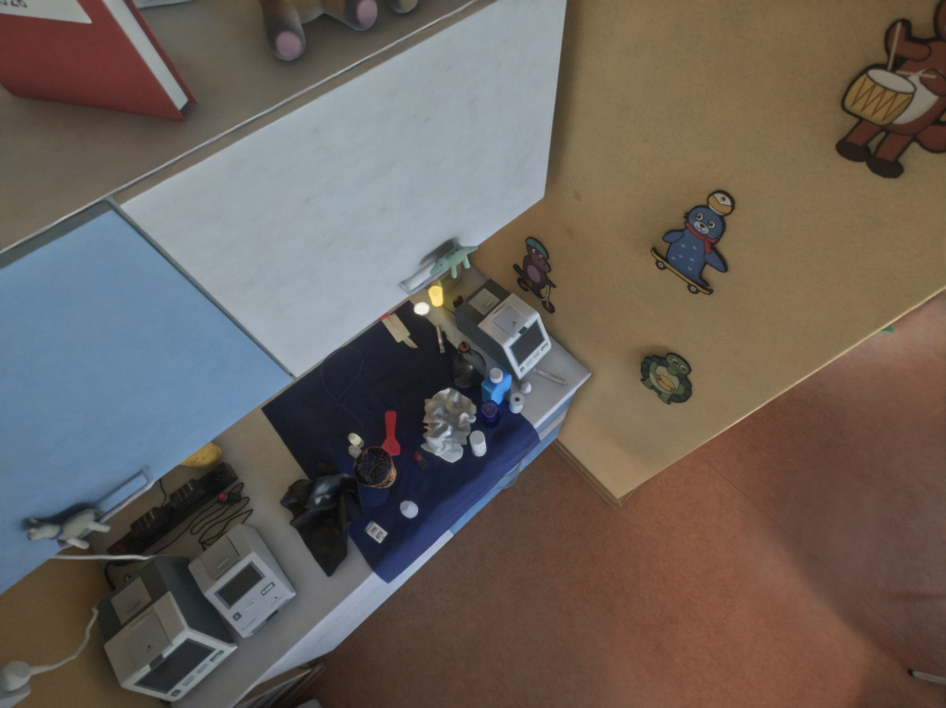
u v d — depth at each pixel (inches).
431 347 55.51
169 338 21.38
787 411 84.42
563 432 76.68
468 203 30.38
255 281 22.59
